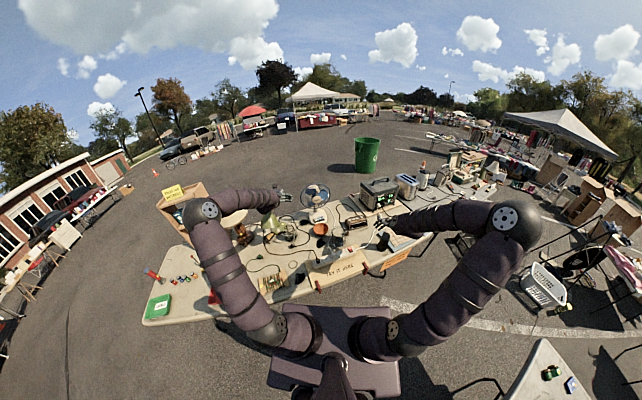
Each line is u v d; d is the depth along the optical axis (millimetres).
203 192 886
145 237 2193
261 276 879
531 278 830
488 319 868
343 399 73
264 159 4894
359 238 1071
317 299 1378
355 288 1435
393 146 5166
